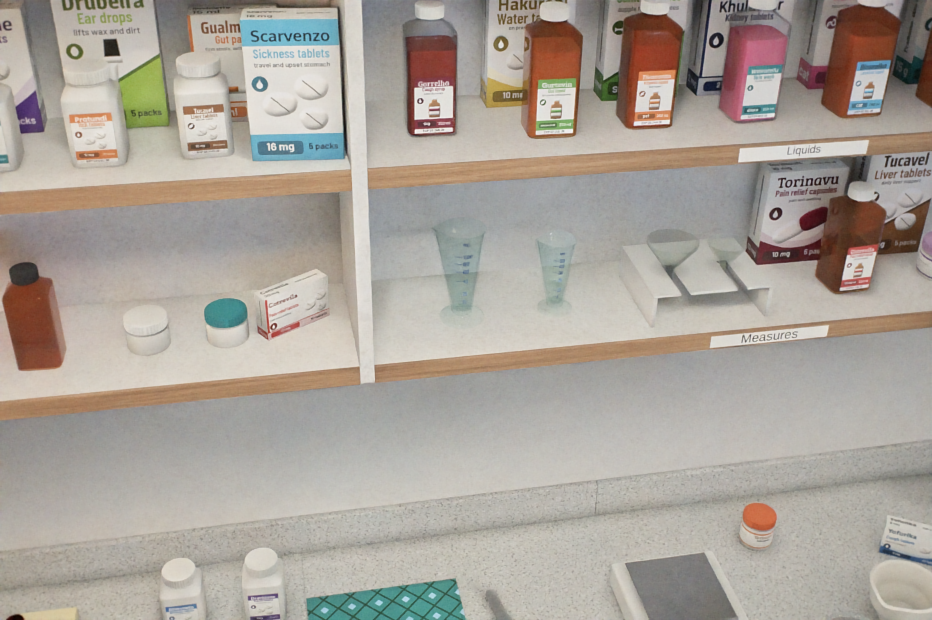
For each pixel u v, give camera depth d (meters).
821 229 1.628
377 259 1.563
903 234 1.662
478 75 1.453
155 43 1.298
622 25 1.404
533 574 1.778
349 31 1.167
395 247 1.559
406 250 1.565
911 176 1.611
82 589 1.731
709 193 1.618
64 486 1.668
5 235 1.435
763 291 1.509
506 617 1.690
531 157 1.291
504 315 1.504
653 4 1.307
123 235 1.468
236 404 1.654
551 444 1.818
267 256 1.526
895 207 1.634
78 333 1.445
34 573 1.720
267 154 1.264
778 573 1.791
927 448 1.978
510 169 1.288
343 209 1.439
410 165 1.265
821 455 1.941
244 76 1.339
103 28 1.278
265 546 1.786
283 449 1.714
